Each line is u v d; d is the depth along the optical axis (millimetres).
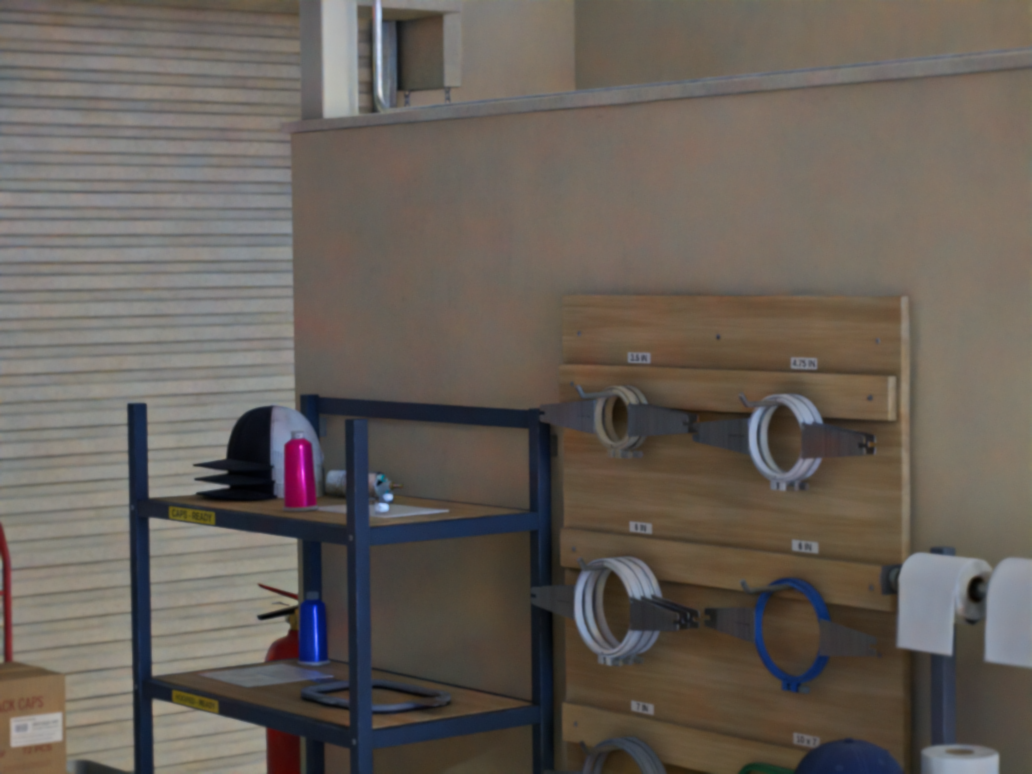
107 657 7501
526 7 8492
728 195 4257
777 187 4163
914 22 7389
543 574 4628
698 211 4318
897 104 3943
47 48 7332
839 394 3993
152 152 7545
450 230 4883
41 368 7337
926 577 3669
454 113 4833
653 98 4376
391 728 4431
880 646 3968
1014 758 3806
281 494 4917
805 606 4097
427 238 4944
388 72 8057
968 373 3849
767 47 7881
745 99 4215
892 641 3947
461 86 7915
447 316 4901
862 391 3953
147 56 7535
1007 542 3800
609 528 4482
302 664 5127
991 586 3560
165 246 7588
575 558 4533
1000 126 3780
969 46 7226
